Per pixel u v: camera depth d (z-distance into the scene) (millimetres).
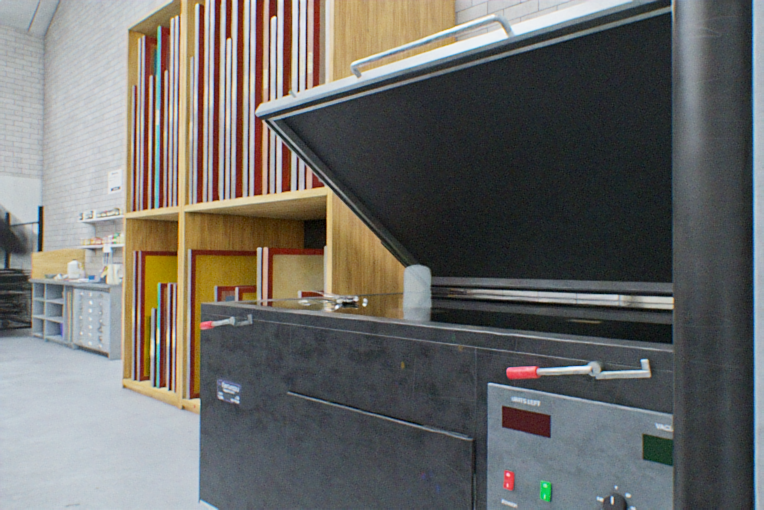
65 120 8716
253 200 3401
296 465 1799
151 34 4749
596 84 1663
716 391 399
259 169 3463
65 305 6815
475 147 2117
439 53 1771
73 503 2422
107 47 7668
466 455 1365
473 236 2677
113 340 5917
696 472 406
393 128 2209
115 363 5746
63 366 5566
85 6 8233
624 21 1418
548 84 1731
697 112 409
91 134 8001
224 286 3816
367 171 2547
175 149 4098
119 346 5962
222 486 2111
